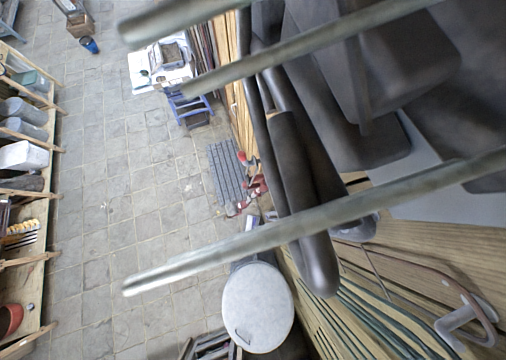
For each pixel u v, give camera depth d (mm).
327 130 165
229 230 2120
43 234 1956
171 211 2209
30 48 3296
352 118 118
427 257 180
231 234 2104
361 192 96
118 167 2427
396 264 225
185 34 1353
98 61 3153
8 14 3286
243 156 269
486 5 67
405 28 84
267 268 1150
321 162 110
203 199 2255
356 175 247
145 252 2048
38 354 1740
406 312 193
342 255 365
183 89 74
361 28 73
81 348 1751
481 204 102
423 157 126
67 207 2244
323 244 101
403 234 200
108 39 3355
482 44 71
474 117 81
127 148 2529
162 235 2111
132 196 2282
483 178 86
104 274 1975
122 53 3215
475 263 141
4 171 2179
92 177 2382
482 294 143
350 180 264
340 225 97
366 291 259
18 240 1928
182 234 2111
